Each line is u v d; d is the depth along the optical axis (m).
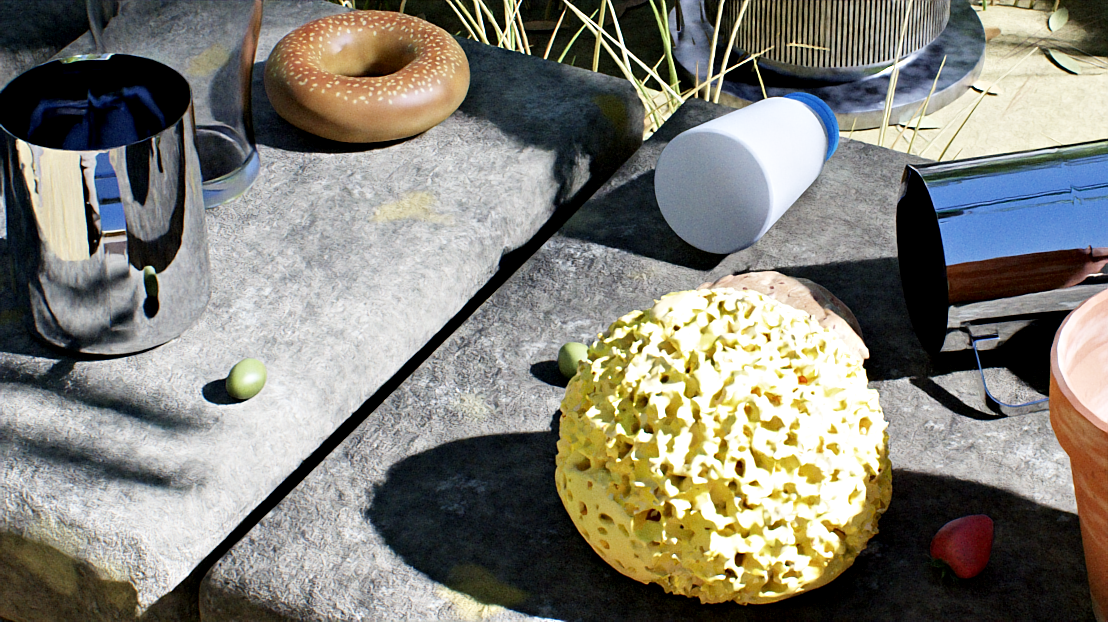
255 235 1.527
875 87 3.059
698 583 1.271
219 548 1.368
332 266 1.505
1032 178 1.417
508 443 1.390
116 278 1.375
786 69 3.072
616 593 1.305
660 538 1.257
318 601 1.299
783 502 1.249
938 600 1.304
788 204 1.512
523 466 1.376
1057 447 1.394
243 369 1.407
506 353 1.448
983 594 1.308
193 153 1.421
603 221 1.544
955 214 1.402
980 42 3.137
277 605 1.304
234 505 1.372
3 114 1.424
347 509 1.348
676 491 1.247
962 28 3.160
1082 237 1.407
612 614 1.294
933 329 1.467
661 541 1.257
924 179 1.416
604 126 1.634
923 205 1.475
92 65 1.455
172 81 1.443
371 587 1.305
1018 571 1.321
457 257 1.519
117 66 1.454
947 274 1.397
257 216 1.541
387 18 1.642
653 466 1.248
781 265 1.513
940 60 3.105
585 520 1.278
